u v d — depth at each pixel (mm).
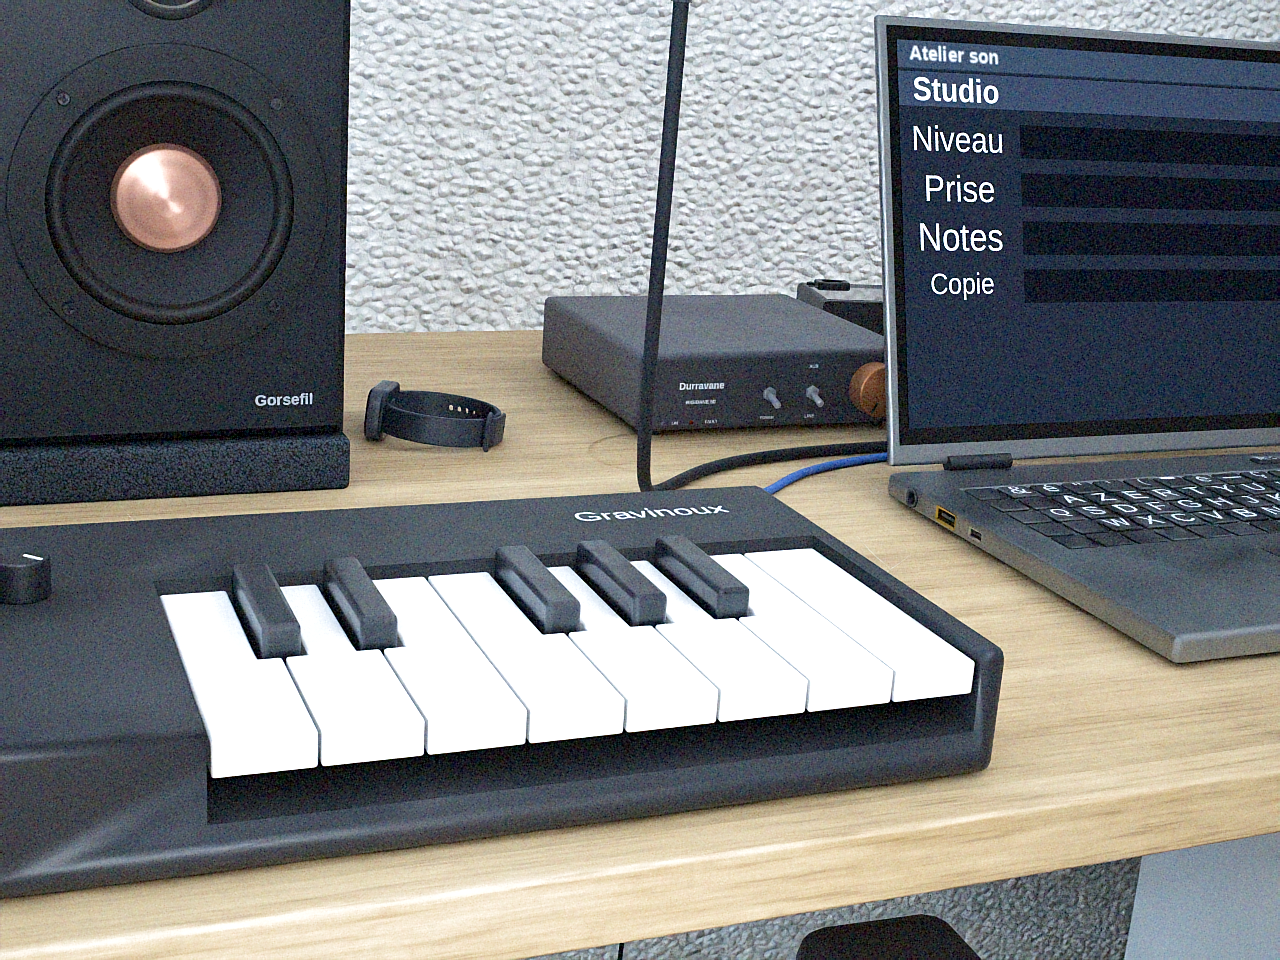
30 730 430
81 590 525
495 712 470
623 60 1199
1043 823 528
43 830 428
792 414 938
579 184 1214
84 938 421
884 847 506
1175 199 884
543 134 1193
